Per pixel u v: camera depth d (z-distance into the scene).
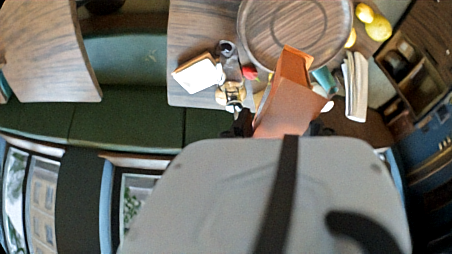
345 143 0.055
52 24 0.157
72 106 0.594
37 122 0.451
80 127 0.583
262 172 0.052
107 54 0.571
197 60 0.371
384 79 1.506
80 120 0.594
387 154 1.762
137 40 0.560
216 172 0.057
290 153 0.055
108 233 0.532
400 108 1.851
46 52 0.210
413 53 0.680
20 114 0.372
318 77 0.419
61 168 0.508
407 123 1.590
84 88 0.397
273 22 0.284
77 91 0.397
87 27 0.513
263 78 0.499
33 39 0.139
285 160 0.052
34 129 0.428
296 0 0.234
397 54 0.876
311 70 0.385
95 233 0.437
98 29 0.521
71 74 0.327
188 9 0.278
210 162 0.063
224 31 0.342
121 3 0.644
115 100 0.704
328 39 0.316
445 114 0.387
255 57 0.352
